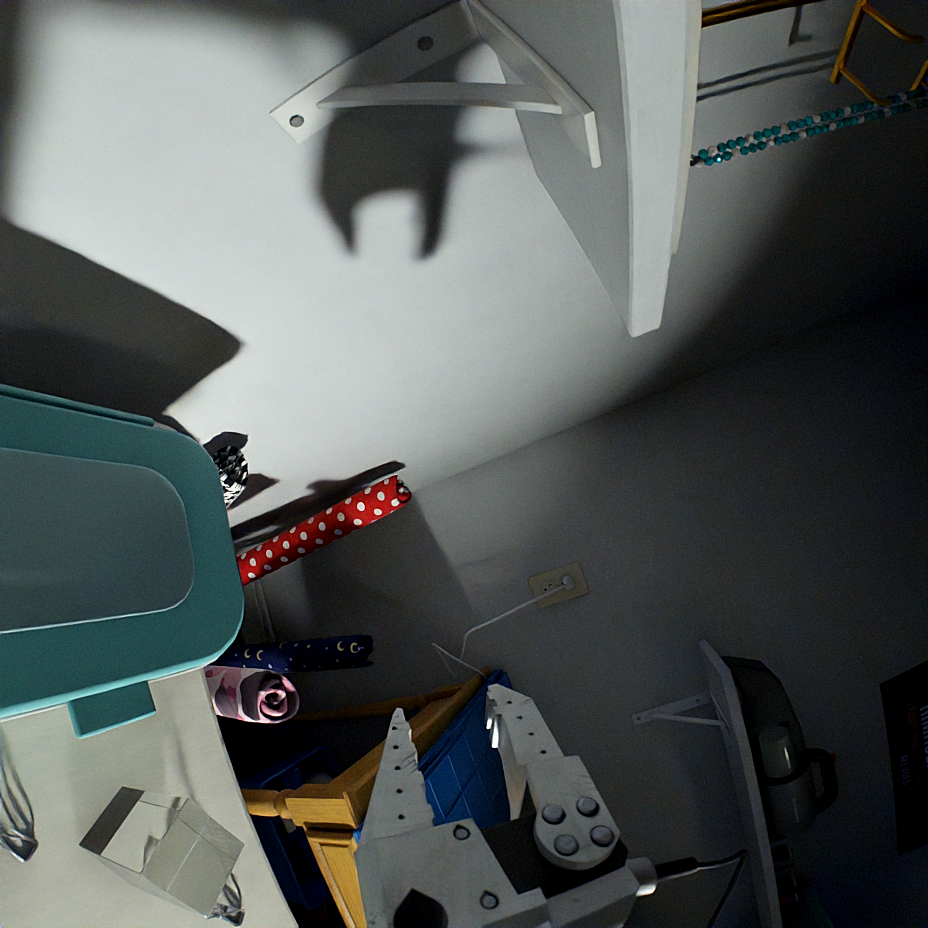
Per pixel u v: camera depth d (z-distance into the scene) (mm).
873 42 148
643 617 797
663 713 747
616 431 865
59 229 165
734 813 656
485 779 603
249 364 360
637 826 722
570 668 832
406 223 269
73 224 168
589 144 115
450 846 87
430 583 964
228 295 273
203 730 280
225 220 215
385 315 362
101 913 142
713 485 782
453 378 520
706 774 695
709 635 745
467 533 950
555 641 851
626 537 831
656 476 825
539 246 329
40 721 175
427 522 986
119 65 110
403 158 217
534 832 90
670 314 512
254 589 1129
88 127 127
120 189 165
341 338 373
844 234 394
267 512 804
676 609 776
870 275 530
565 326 474
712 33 158
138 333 268
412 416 592
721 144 171
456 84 135
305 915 723
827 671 642
